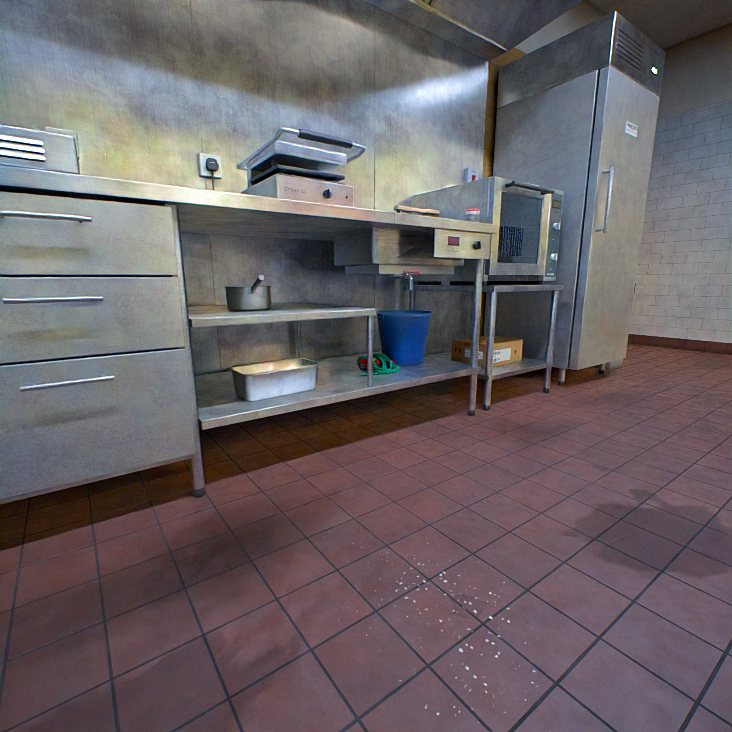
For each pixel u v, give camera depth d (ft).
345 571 3.102
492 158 8.968
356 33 6.605
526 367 7.381
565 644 2.473
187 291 5.767
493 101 8.690
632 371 9.754
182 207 3.717
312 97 6.355
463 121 8.283
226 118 5.686
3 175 2.824
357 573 3.081
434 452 5.233
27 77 4.449
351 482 4.467
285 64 6.031
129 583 2.990
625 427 6.081
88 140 4.845
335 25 6.377
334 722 2.043
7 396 3.057
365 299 7.600
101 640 2.516
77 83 4.700
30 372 3.113
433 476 4.594
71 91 4.681
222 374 5.994
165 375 3.680
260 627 2.605
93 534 3.571
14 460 3.146
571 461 4.955
